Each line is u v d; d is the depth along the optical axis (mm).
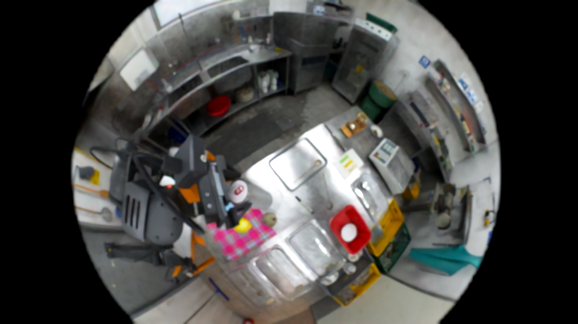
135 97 525
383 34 517
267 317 929
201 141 89
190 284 790
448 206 460
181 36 423
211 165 180
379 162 660
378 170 701
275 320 911
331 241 586
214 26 577
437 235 534
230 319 720
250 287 484
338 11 749
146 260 181
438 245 431
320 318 708
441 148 888
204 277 1074
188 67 882
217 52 971
